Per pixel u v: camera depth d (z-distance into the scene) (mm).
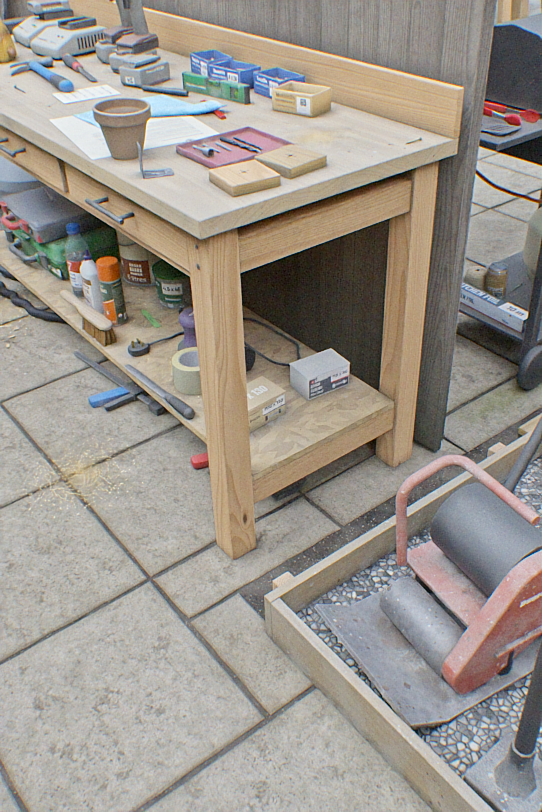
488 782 1376
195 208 1398
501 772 1368
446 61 1643
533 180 3828
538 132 1973
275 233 1527
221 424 1664
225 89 1929
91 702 1608
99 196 1724
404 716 1441
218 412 1652
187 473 2171
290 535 1969
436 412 2110
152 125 1795
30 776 1487
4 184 3086
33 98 2014
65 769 1496
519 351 2612
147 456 2235
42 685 1644
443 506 1607
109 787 1465
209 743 1528
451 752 1454
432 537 1639
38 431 2344
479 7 1544
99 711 1592
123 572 1887
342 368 2056
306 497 2086
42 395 2493
